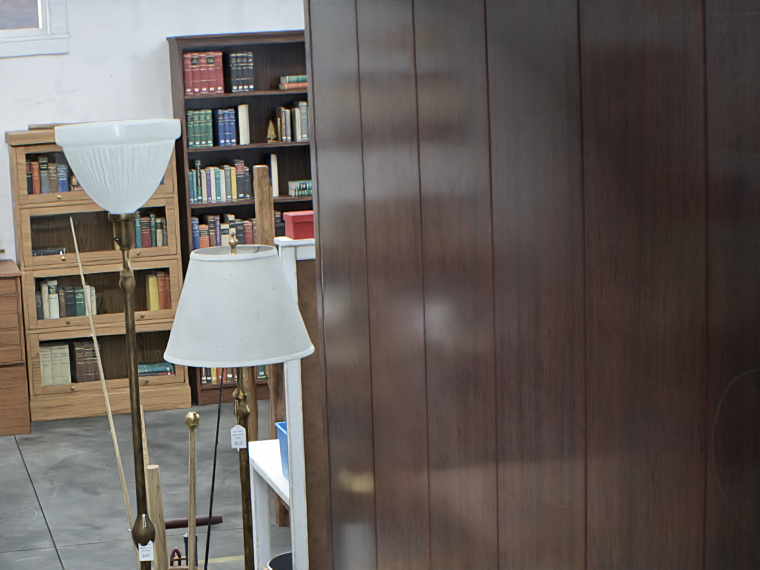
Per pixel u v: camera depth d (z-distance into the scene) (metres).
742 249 0.712
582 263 0.890
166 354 4.212
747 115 0.693
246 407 4.259
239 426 4.268
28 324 9.345
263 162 9.633
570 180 0.893
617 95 0.821
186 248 9.489
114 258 9.332
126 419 9.388
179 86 9.195
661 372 0.807
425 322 1.175
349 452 1.418
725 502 0.753
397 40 1.167
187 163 9.288
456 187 1.079
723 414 0.747
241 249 4.275
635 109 0.802
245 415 4.260
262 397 9.673
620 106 0.819
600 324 0.875
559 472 0.953
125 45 9.374
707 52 0.721
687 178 0.756
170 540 7.066
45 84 9.359
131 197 4.147
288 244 4.484
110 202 4.159
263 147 9.331
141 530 4.395
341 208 1.364
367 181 1.281
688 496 0.791
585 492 0.919
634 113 0.804
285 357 4.095
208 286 4.098
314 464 4.676
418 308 1.188
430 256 1.148
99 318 9.397
